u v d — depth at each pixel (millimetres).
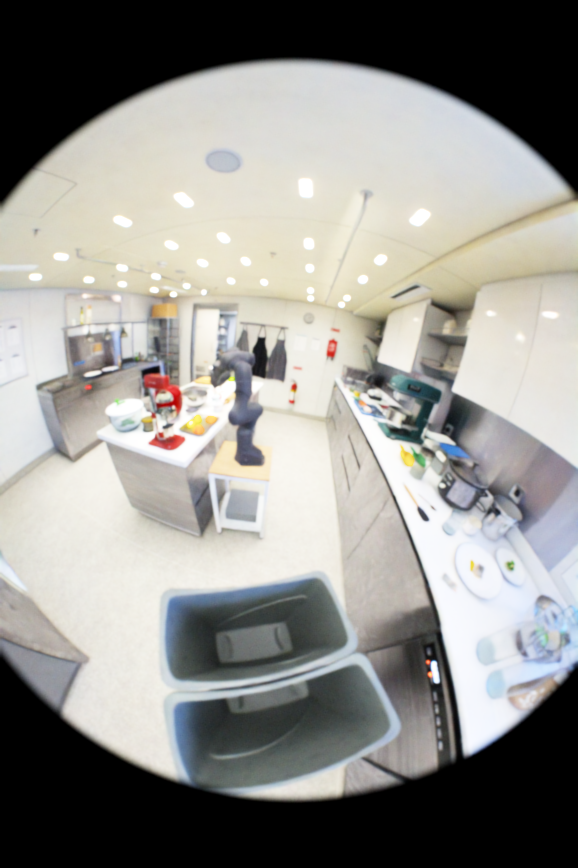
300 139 182
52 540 707
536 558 335
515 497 568
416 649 340
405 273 998
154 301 2802
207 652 460
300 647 587
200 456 1141
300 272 1535
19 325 622
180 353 3513
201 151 194
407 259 804
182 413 1371
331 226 692
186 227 704
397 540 728
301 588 531
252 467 1216
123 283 1593
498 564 418
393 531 783
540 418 355
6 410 690
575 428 209
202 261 1320
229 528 1474
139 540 1118
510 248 256
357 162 244
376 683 203
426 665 260
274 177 368
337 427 2578
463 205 241
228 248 1074
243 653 606
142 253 928
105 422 1973
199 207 531
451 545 558
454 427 1191
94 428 1786
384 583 694
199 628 487
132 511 1319
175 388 1196
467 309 1010
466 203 225
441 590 396
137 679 306
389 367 2587
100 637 403
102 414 1899
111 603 626
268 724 209
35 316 791
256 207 578
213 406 1465
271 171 334
